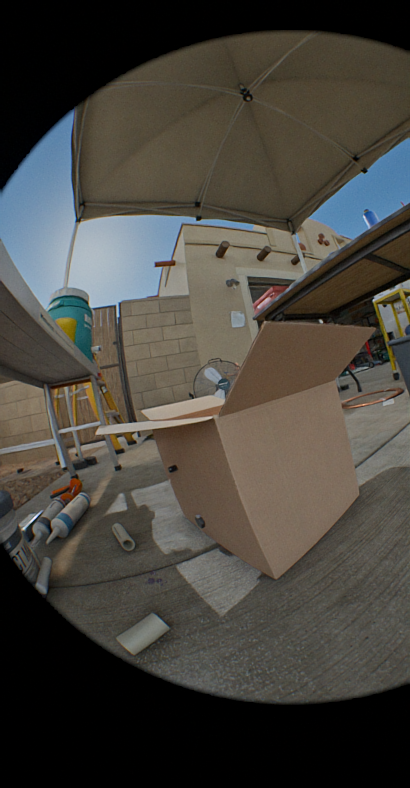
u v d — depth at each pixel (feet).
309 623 0.395
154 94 1.801
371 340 26.716
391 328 10.649
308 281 3.768
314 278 3.694
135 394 7.695
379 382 6.853
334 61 1.790
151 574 0.643
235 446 0.692
